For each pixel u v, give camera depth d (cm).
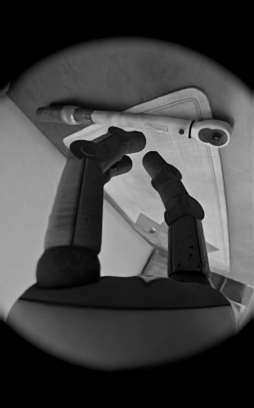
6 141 32.1
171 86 12.4
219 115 12.1
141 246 70.1
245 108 10.3
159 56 10.6
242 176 15.6
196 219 8.9
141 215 42.9
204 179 19.0
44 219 40.7
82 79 16.6
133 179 29.2
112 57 12.6
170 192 10.5
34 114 30.1
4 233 34.4
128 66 12.7
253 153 12.9
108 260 58.0
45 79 19.4
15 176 34.6
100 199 5.6
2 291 34.7
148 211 38.0
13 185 34.6
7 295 35.6
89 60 13.9
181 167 19.6
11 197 34.7
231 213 21.6
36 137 36.4
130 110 16.6
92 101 18.9
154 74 12.2
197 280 6.4
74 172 5.6
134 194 34.5
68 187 5.2
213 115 12.4
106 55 12.6
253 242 23.8
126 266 65.2
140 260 71.1
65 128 28.2
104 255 56.4
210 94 11.1
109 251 57.7
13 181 34.5
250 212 19.0
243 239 24.9
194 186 21.1
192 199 10.1
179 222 8.9
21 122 33.5
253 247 24.9
